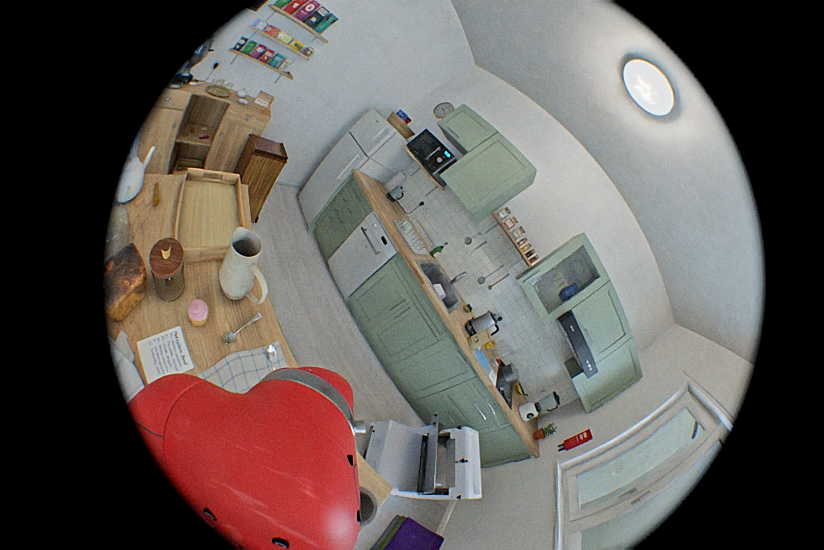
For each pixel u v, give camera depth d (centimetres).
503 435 139.8
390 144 163.0
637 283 134.5
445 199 199.3
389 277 163.4
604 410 119.1
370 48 97.5
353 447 7.6
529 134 159.6
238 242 32.5
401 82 156.9
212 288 31.2
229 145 77.7
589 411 131.2
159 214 15.8
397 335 166.1
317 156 193.4
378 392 159.4
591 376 132.0
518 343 186.1
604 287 124.8
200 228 30.7
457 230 198.2
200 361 21.0
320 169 183.6
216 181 38.3
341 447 6.0
